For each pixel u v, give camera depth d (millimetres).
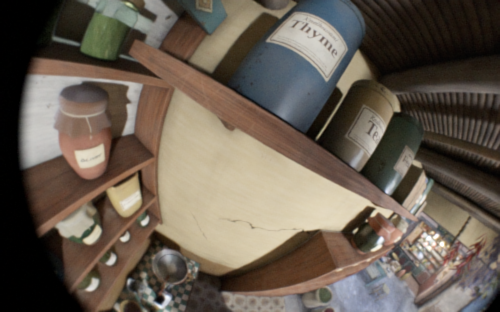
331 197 348
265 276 376
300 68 89
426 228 1360
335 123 165
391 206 133
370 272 1159
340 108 172
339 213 381
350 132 143
